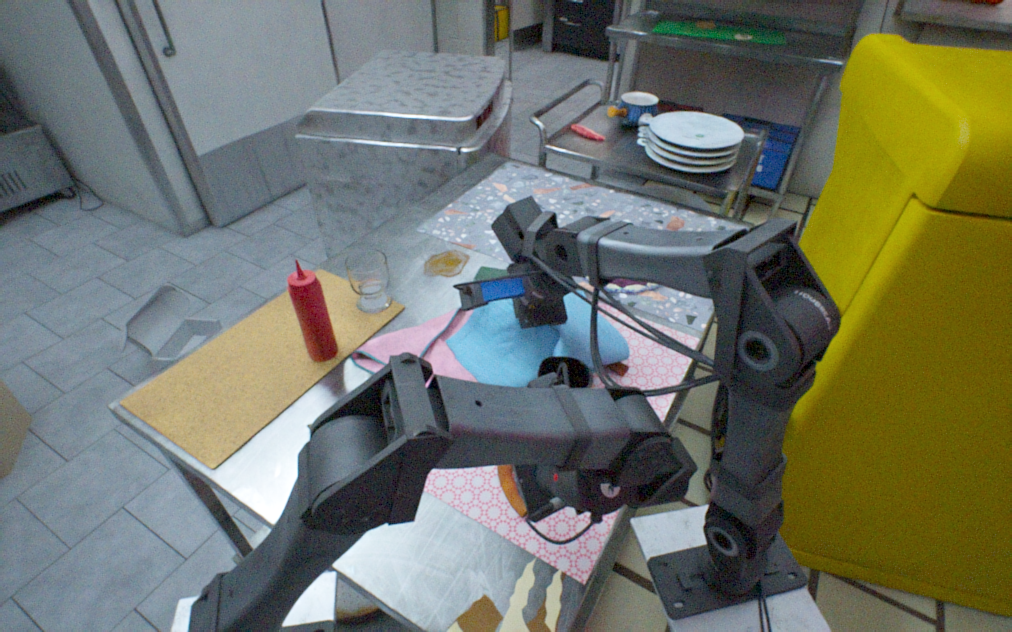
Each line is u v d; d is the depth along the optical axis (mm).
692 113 1632
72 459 1820
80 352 2207
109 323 2347
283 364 939
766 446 508
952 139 810
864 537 1415
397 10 3609
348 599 1171
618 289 1110
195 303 2458
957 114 822
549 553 695
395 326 1026
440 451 362
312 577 431
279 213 3084
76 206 3106
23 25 2440
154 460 1823
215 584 481
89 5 2162
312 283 844
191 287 2548
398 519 400
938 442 1147
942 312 957
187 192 2792
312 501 369
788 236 450
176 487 1747
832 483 1314
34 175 2938
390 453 346
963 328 966
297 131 1762
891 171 1015
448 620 633
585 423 431
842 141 1291
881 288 962
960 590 1461
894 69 1052
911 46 1135
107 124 2577
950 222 856
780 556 676
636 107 1724
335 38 3254
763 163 2899
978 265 888
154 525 1647
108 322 2352
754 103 3204
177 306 2193
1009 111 817
